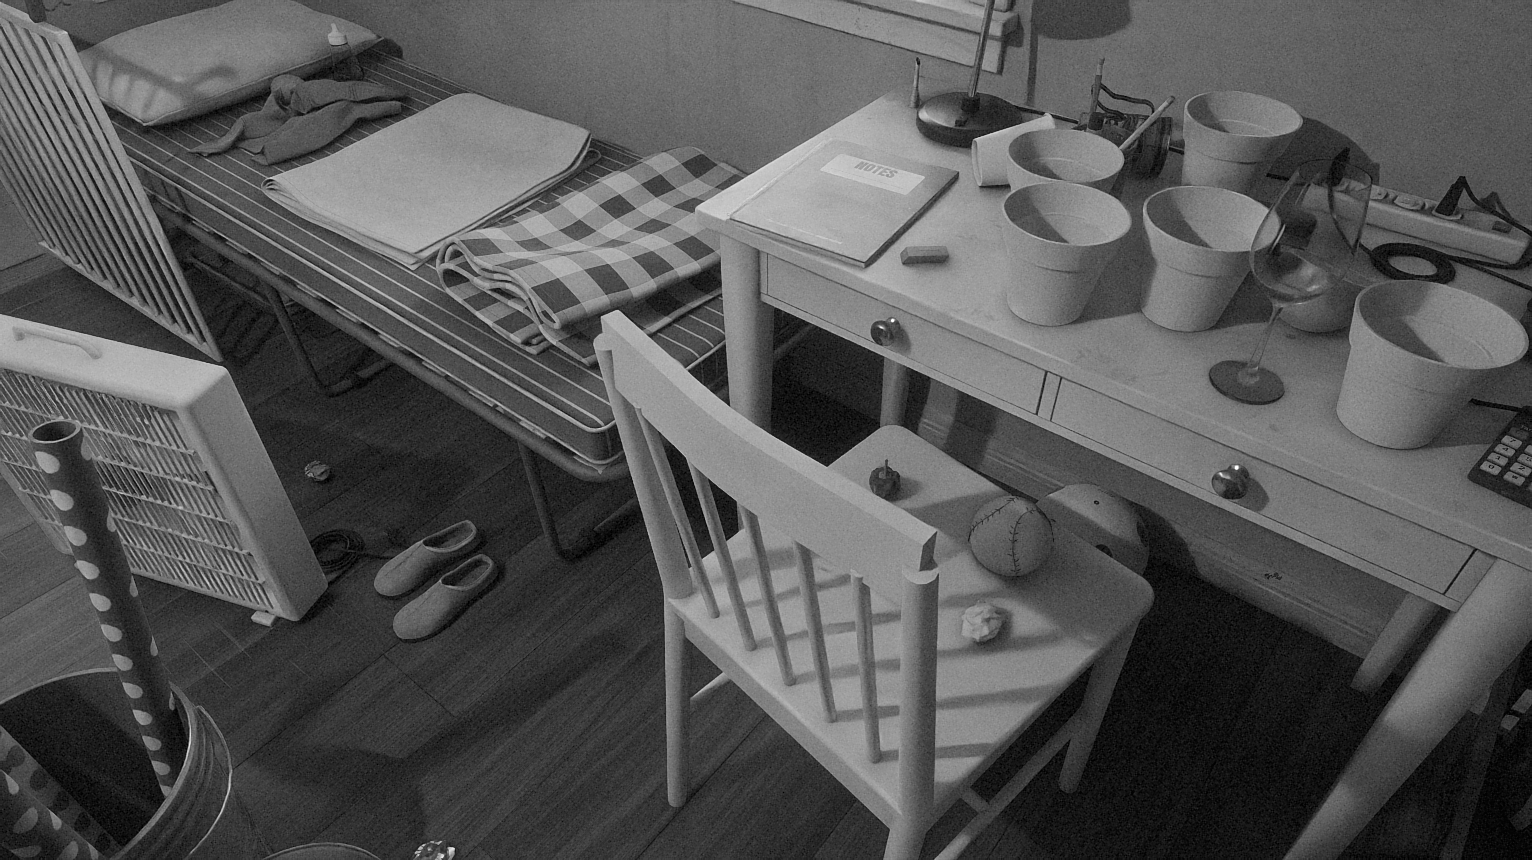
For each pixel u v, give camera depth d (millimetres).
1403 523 936
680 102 1993
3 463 1677
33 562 1835
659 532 1086
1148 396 993
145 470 1525
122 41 2236
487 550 1841
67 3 2350
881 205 1264
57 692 1217
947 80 1583
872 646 836
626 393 909
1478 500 880
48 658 1678
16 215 2771
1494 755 1515
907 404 2021
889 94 1536
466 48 2357
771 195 1287
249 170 2043
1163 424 1044
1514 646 918
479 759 1526
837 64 1701
